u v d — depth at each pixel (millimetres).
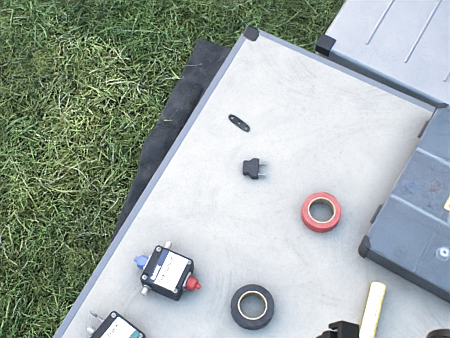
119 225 1944
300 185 1227
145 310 1146
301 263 1176
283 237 1192
